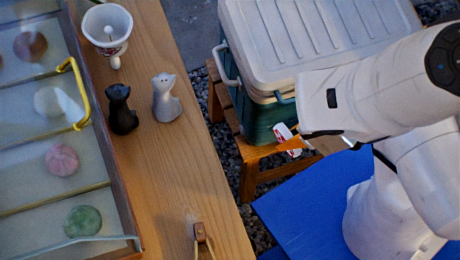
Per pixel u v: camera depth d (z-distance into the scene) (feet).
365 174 4.825
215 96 6.953
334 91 2.677
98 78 4.374
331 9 5.610
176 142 4.217
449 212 3.439
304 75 2.690
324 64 5.404
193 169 4.152
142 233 3.995
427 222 3.553
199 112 4.298
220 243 3.981
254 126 5.906
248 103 5.718
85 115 3.726
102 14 4.088
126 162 4.160
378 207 4.069
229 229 4.014
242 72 5.553
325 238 4.643
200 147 4.208
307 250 4.609
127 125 4.146
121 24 4.128
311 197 4.752
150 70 4.404
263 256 6.838
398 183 3.926
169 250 3.960
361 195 4.441
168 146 4.206
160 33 4.510
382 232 4.243
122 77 4.380
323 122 2.663
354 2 5.630
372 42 5.499
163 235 3.993
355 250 4.575
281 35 5.507
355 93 2.628
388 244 4.341
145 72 4.398
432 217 3.501
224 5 5.611
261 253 6.896
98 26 4.131
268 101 5.496
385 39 5.512
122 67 4.408
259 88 5.349
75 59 3.852
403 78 2.379
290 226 4.669
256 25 5.538
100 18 4.102
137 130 4.242
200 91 7.576
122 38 3.964
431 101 2.345
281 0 5.634
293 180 4.796
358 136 2.719
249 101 5.625
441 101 2.329
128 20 4.045
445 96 2.311
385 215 4.061
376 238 4.340
